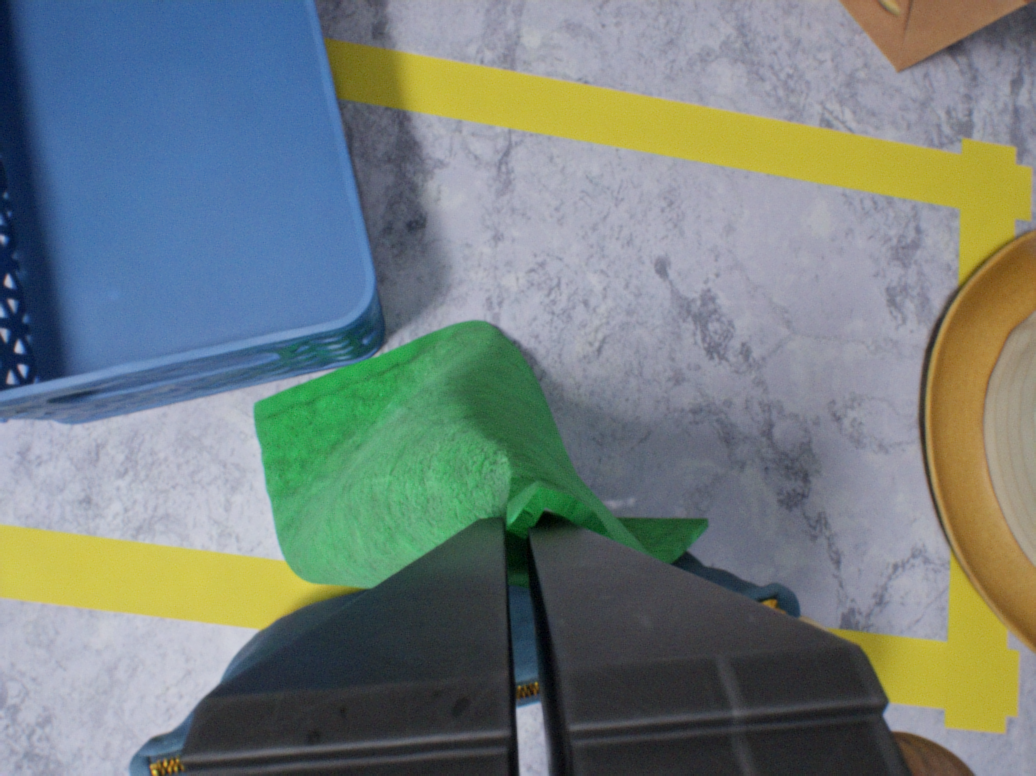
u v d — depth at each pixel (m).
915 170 0.456
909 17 0.429
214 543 0.387
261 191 0.410
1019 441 0.405
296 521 0.351
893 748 0.054
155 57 0.416
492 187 0.430
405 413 0.259
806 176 0.449
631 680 0.057
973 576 0.403
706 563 0.409
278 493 0.376
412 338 0.412
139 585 0.380
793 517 0.417
